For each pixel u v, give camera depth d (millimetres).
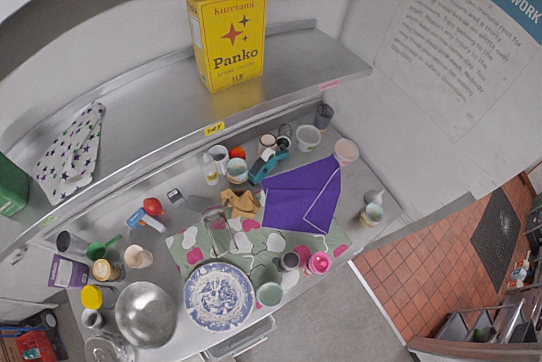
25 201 308
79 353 1118
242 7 320
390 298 1521
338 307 1495
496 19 232
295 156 997
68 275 584
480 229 1812
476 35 317
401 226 973
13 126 320
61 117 415
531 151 302
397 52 586
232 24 342
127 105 442
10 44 185
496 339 847
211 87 443
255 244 812
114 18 333
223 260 778
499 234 1771
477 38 320
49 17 220
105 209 796
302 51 563
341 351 1336
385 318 1446
